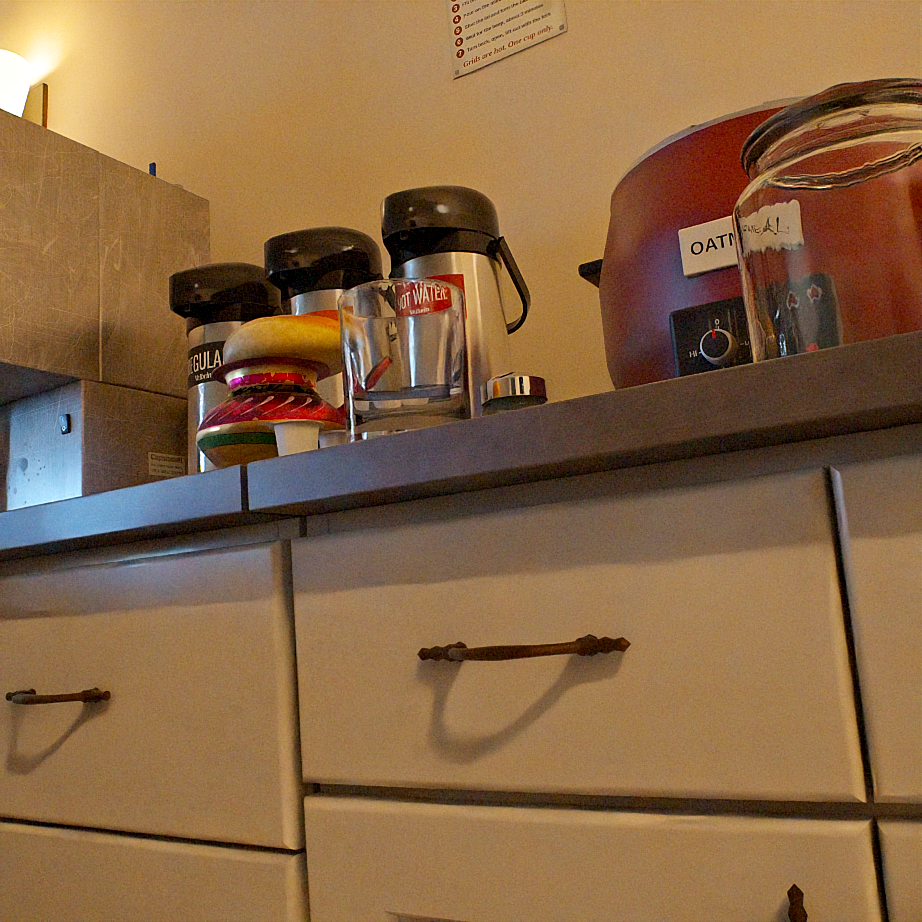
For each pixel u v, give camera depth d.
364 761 0.516
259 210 1.555
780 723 0.402
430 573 0.506
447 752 0.489
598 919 0.435
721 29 1.154
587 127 1.241
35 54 1.981
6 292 1.191
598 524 0.457
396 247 1.096
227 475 0.554
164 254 1.442
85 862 0.631
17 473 1.332
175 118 1.700
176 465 1.399
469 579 0.493
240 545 0.588
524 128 1.294
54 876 0.647
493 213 1.107
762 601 0.412
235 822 0.562
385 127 1.428
